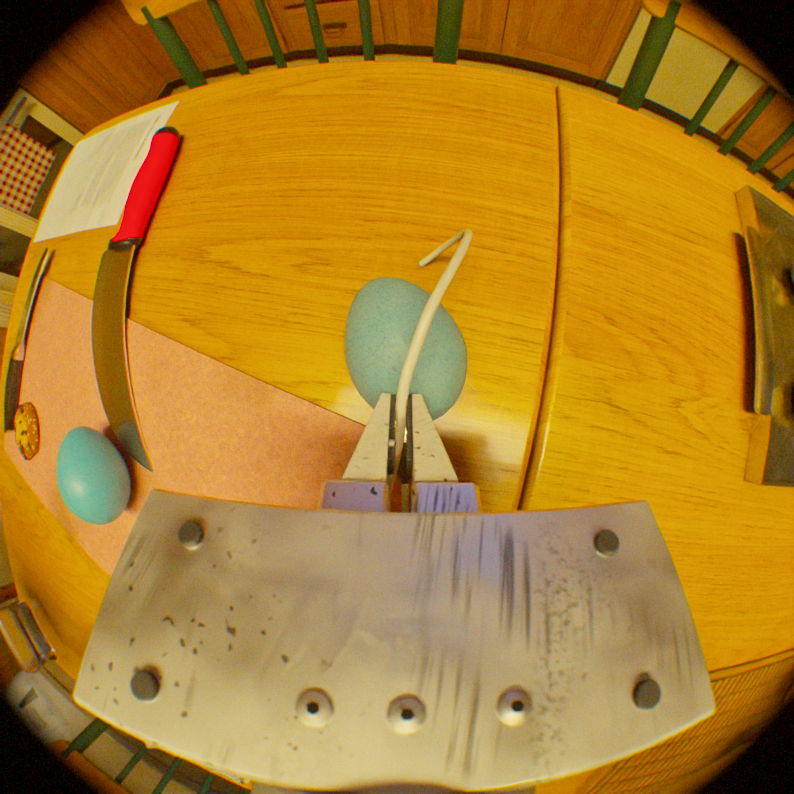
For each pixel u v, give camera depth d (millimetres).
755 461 154
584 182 181
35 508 227
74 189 232
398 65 196
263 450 194
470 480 185
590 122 180
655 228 175
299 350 196
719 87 125
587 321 180
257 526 62
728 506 164
